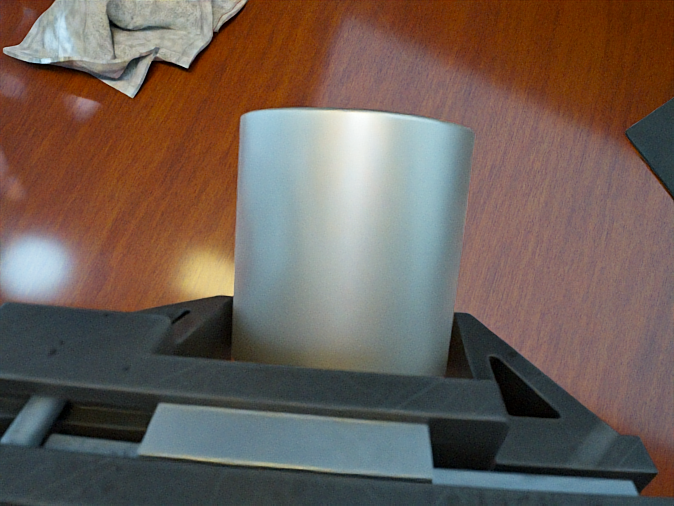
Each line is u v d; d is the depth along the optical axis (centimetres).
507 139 45.6
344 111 8.5
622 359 41.6
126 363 6.7
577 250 43.6
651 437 40.3
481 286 42.2
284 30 46.5
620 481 6.3
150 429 6.1
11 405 7.1
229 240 41.5
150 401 6.4
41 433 6.3
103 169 42.1
